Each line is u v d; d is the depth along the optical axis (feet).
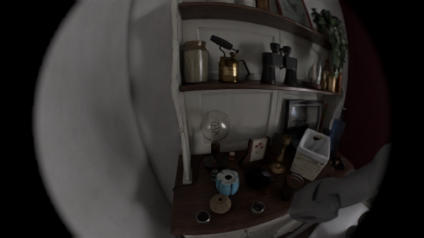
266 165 1.776
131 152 1.569
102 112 0.981
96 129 0.869
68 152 0.455
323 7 1.190
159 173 2.373
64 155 0.403
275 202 1.153
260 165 1.791
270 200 1.195
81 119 0.655
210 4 0.903
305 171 1.377
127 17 1.111
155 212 1.880
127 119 1.545
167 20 1.331
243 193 1.351
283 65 1.376
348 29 1.255
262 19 1.169
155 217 1.801
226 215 1.086
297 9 1.170
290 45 1.549
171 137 2.068
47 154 0.222
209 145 2.062
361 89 1.554
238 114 1.928
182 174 1.672
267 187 1.388
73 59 0.453
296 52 1.601
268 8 0.982
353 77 1.763
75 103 0.573
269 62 1.296
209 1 0.957
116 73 1.208
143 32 1.342
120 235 0.699
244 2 0.978
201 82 1.321
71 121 0.526
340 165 1.289
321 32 1.137
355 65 1.558
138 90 1.686
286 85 1.359
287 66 1.347
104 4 0.533
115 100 1.239
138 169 1.694
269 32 1.431
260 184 1.362
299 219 0.557
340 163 1.325
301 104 1.904
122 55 1.277
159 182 2.487
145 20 1.262
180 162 1.911
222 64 1.264
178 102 1.239
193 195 1.346
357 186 0.249
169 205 2.851
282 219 1.264
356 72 1.595
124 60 1.355
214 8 0.984
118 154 1.227
